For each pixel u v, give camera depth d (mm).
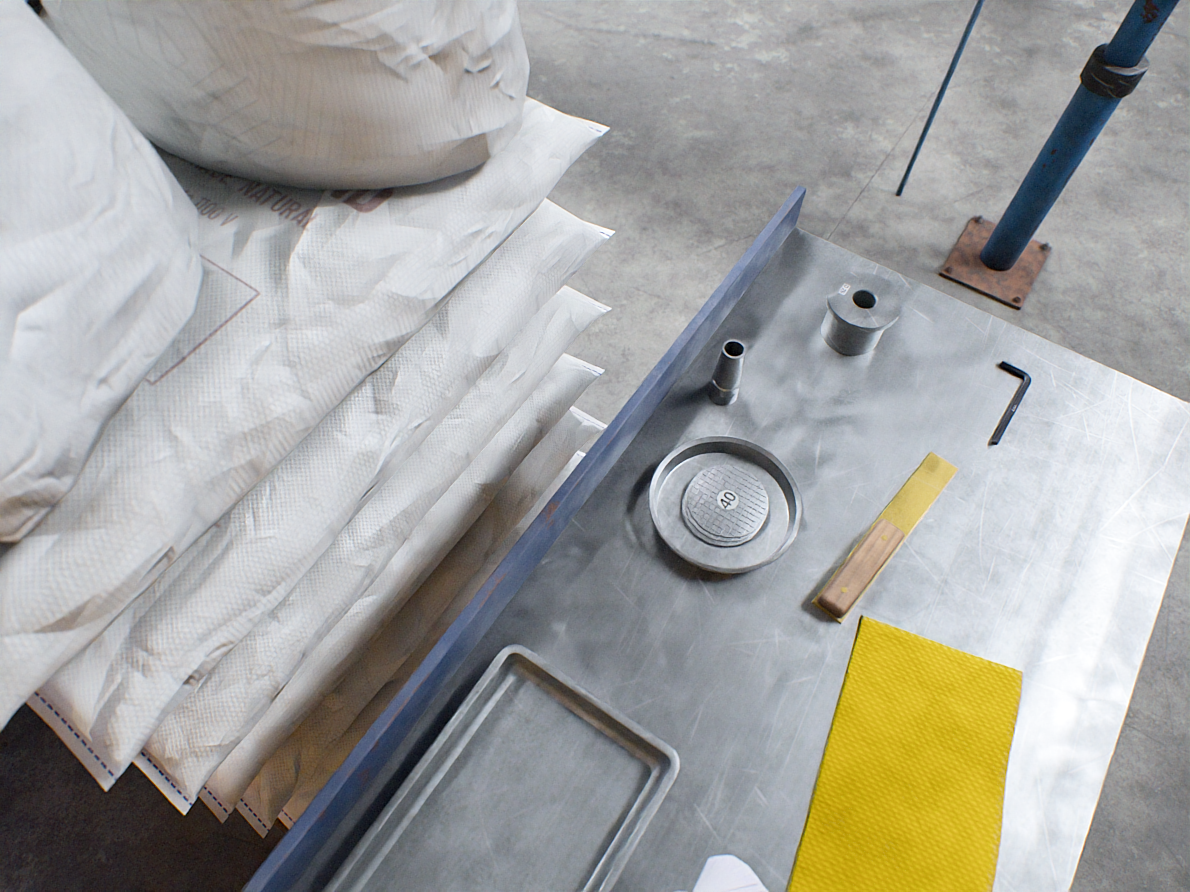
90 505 539
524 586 742
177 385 579
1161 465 816
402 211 676
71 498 536
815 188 2258
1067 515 785
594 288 2058
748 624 725
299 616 788
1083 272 2102
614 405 1871
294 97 566
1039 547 767
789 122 2406
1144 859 1390
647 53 2578
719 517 769
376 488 762
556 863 622
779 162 2313
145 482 553
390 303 661
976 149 2350
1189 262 2123
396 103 586
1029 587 746
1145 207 2230
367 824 638
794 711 686
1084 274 2098
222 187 671
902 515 780
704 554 757
